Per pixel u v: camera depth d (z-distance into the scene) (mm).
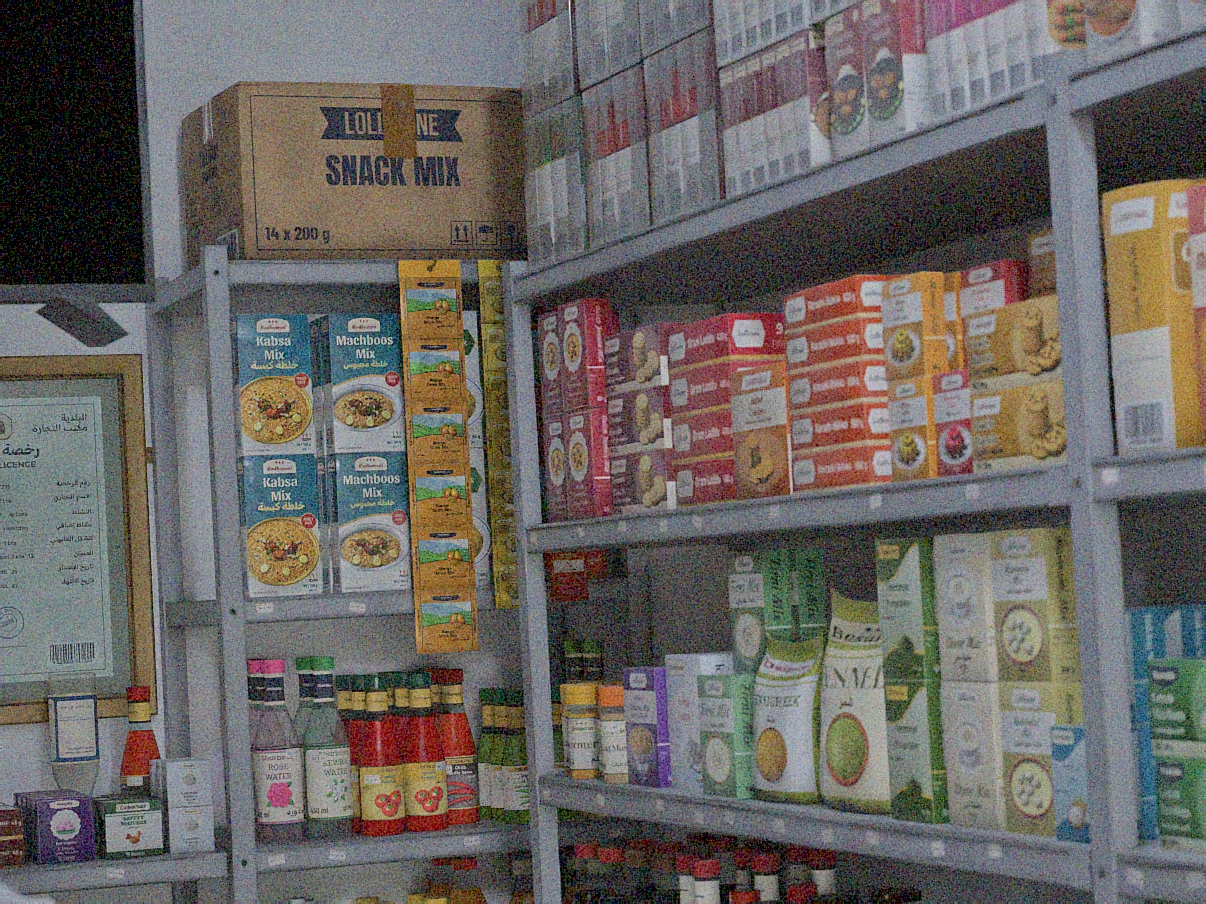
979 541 2407
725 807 2880
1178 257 2118
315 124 3767
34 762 3914
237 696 3640
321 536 3822
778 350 2915
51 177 2568
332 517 3767
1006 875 2335
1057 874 2262
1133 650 2256
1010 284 2440
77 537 3949
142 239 2596
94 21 2593
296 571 3704
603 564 3867
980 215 2803
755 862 3052
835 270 3240
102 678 3949
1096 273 2207
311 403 3727
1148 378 2136
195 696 4004
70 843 3579
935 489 2435
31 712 3897
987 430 2375
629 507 3162
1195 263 2096
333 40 4145
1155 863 2122
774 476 2781
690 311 3716
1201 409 2095
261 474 3695
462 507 3749
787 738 2791
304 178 3757
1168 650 2288
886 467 2593
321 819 3710
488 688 3911
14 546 3915
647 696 3132
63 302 2524
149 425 4005
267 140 3740
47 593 3928
